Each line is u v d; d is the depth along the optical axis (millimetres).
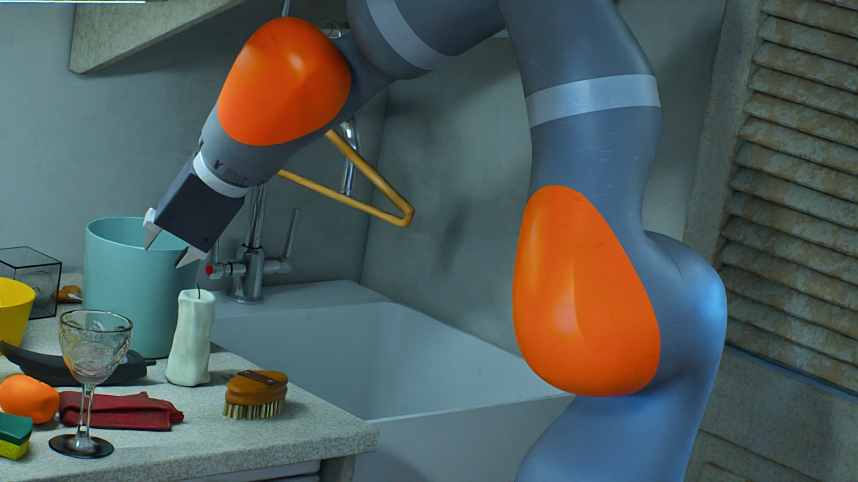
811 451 2971
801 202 2969
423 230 3696
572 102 2489
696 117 3274
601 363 2425
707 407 3087
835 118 2937
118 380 2989
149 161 3484
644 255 2450
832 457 2949
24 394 2791
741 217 3054
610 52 2491
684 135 3291
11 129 3319
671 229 3317
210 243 2863
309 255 3729
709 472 3093
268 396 2948
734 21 3018
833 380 2945
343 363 3659
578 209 2452
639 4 3342
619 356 2428
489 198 3584
